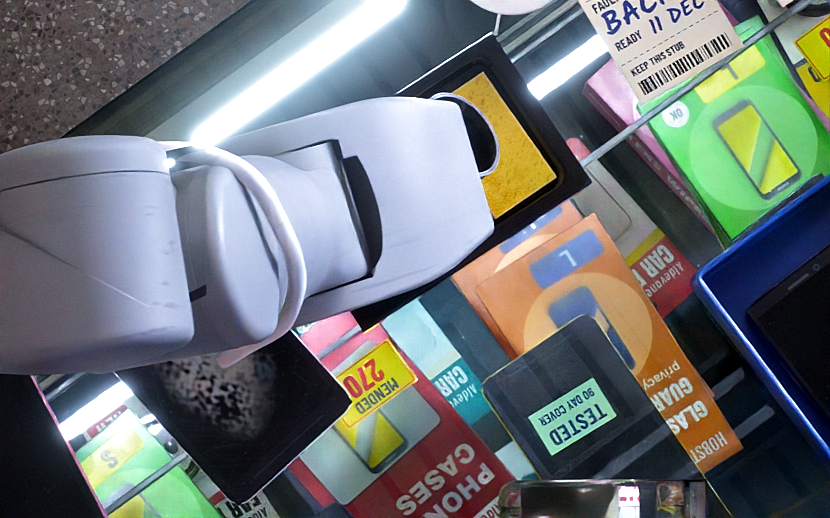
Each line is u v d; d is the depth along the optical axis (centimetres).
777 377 118.8
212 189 82.9
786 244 119.5
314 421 118.0
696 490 114.0
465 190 103.4
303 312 98.0
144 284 76.3
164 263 77.1
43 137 216.4
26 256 75.7
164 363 118.3
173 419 118.0
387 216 99.7
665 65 120.6
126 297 75.7
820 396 117.7
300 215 92.1
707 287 116.9
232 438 117.9
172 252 77.7
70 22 217.5
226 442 117.9
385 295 99.2
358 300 98.5
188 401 118.1
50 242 75.7
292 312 90.1
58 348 75.4
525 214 117.5
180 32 217.4
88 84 216.9
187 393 118.2
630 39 120.8
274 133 97.8
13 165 76.2
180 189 83.4
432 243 100.9
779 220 119.5
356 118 99.5
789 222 119.6
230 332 83.3
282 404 118.1
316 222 93.7
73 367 77.2
